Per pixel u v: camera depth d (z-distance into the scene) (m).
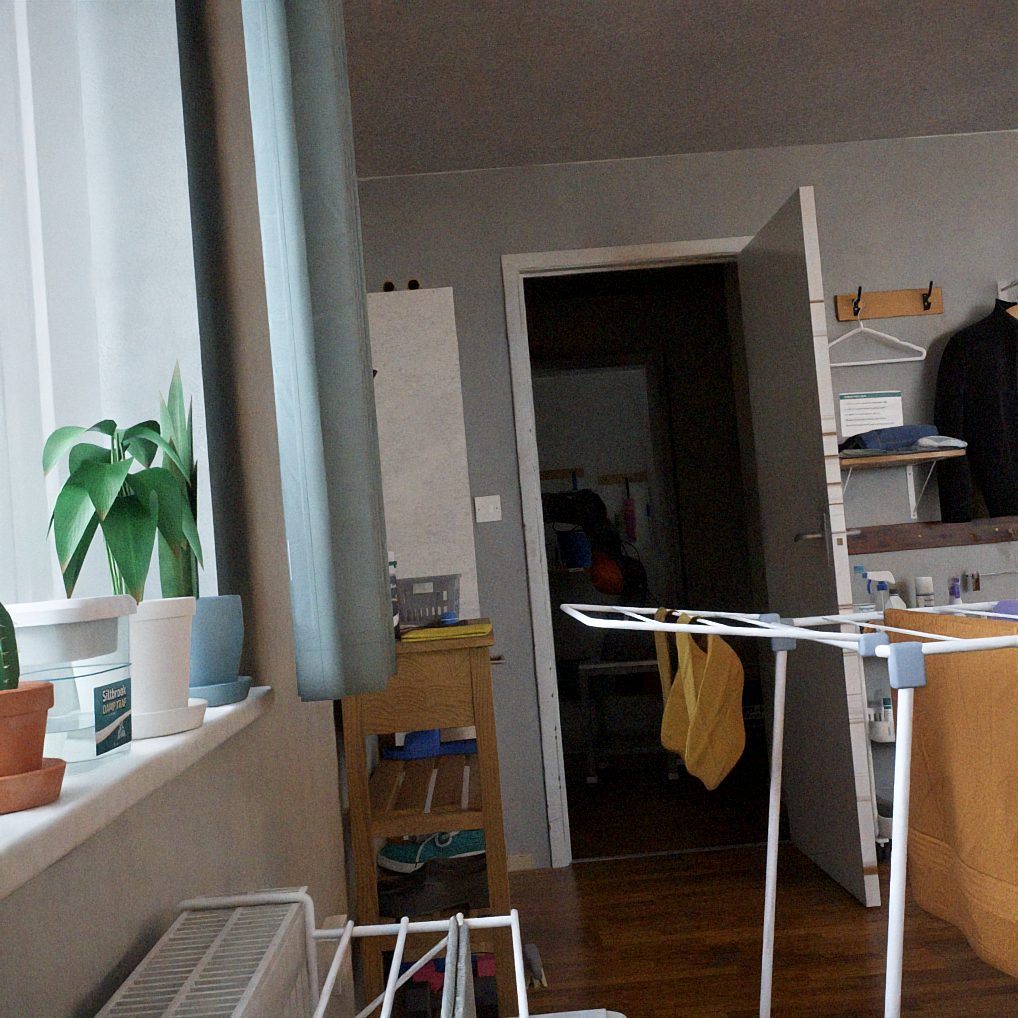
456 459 3.413
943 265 4.292
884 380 4.269
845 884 3.596
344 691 1.402
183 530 1.207
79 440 1.504
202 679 1.342
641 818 4.800
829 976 2.929
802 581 3.788
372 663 1.461
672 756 5.194
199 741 1.130
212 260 1.635
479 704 2.496
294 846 1.900
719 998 2.847
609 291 6.468
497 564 4.208
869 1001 2.754
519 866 4.152
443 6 2.996
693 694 1.487
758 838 4.327
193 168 1.561
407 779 2.856
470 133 3.901
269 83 1.448
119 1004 0.866
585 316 6.564
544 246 4.259
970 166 4.310
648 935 3.351
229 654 1.361
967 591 4.245
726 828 4.517
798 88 3.747
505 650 4.196
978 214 4.303
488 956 2.733
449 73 3.409
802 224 3.493
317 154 1.482
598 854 4.289
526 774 4.179
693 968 3.062
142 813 1.108
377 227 4.247
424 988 2.563
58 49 1.413
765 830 4.436
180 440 1.417
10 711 0.783
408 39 3.167
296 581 1.418
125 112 1.523
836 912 3.415
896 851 1.273
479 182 4.263
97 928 0.962
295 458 1.422
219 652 1.349
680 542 6.603
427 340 3.425
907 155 4.306
